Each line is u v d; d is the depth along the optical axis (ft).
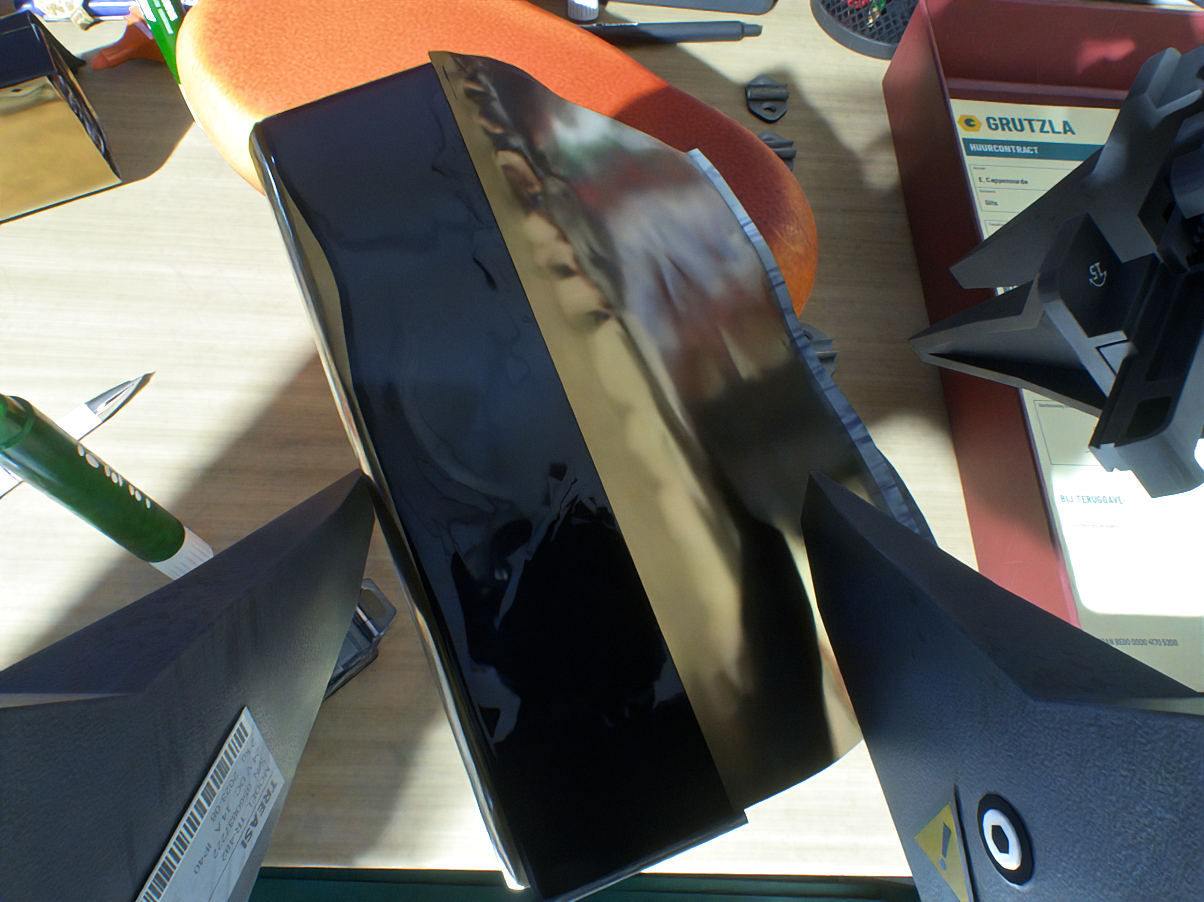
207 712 0.272
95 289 1.085
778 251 0.888
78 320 1.062
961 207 1.056
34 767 0.199
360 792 0.836
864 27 1.352
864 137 1.305
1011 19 1.252
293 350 1.063
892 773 0.329
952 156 1.087
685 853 0.830
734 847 0.836
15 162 1.017
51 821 0.207
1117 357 0.613
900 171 1.256
